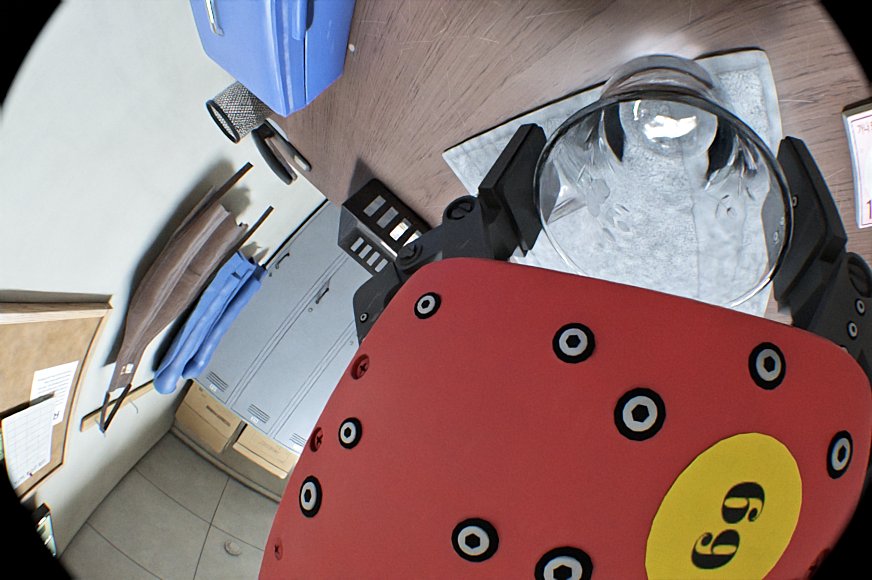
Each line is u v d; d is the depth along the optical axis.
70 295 0.169
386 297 0.083
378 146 0.288
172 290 0.482
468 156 0.218
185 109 0.242
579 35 0.091
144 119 0.180
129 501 0.454
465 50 0.136
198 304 0.672
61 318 0.143
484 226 0.067
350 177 0.401
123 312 0.355
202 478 1.105
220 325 0.949
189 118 0.264
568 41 0.097
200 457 1.262
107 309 0.274
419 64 0.163
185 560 0.454
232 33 0.106
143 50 0.102
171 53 0.143
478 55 0.135
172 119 0.232
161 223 0.363
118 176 0.193
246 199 0.656
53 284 0.122
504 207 0.076
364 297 0.088
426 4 0.115
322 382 1.375
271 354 1.268
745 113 0.058
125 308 0.358
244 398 1.176
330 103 0.262
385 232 0.350
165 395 0.871
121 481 0.500
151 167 0.253
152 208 0.312
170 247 0.374
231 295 0.892
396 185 0.340
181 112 0.239
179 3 0.092
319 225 1.415
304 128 0.348
